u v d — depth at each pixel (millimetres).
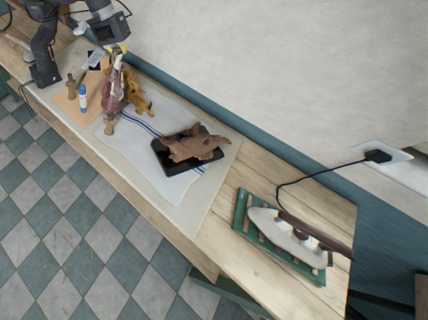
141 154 865
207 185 792
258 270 651
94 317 1161
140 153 868
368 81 544
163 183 796
